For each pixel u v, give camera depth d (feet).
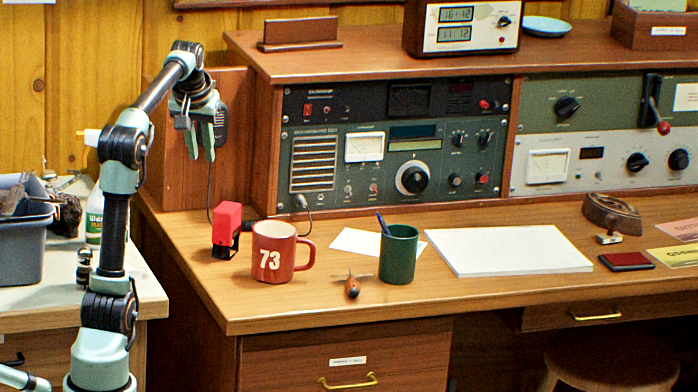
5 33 10.739
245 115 10.754
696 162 11.617
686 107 11.377
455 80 10.739
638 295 10.380
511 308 10.395
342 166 10.783
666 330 13.255
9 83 10.907
